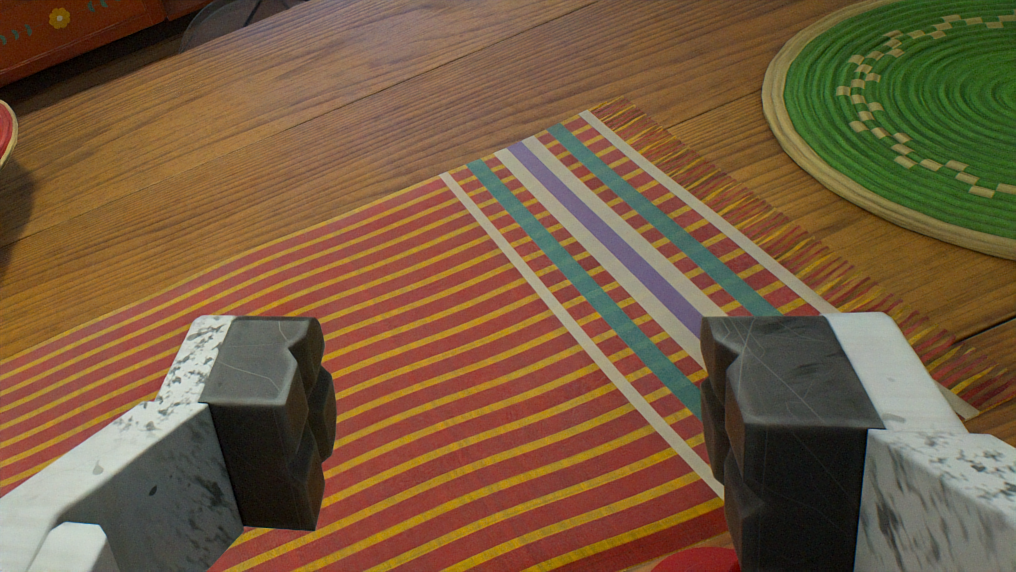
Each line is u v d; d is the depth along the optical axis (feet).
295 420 0.285
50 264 2.313
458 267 1.852
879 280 1.534
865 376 0.229
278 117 2.531
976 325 1.418
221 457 0.292
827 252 1.611
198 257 2.150
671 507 1.334
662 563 0.785
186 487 0.282
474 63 2.441
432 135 2.244
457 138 2.204
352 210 2.099
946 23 1.959
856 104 1.853
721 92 2.037
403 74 2.507
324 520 1.492
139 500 0.269
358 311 1.842
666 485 1.362
